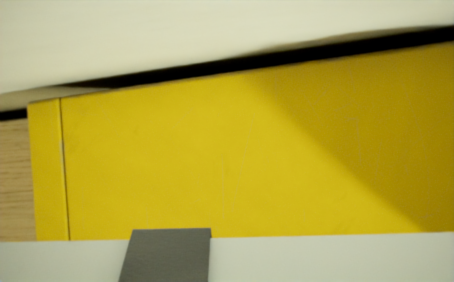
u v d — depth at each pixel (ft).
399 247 0.362
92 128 2.192
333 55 2.122
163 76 2.278
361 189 1.868
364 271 0.344
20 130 2.756
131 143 2.138
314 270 0.346
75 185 2.218
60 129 2.243
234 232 2.009
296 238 0.372
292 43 1.891
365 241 0.368
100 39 1.666
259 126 1.978
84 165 2.204
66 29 1.540
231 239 0.372
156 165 2.105
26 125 2.745
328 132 1.902
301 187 1.932
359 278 0.339
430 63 1.797
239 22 1.600
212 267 0.350
